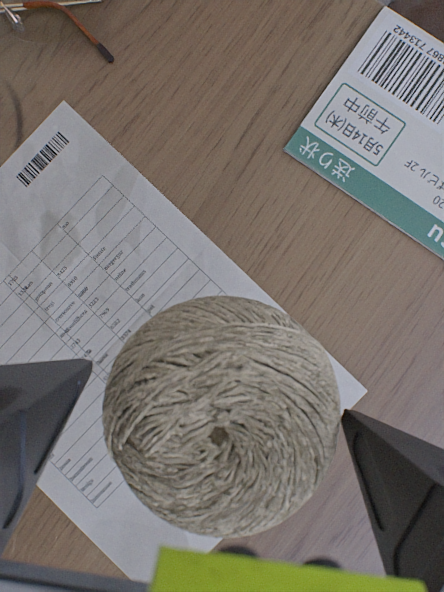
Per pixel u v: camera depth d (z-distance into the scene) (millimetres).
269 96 210
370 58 206
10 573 54
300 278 207
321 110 206
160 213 211
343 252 207
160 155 212
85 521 209
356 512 204
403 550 86
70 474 210
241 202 210
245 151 210
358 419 119
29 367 100
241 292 208
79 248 212
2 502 73
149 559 207
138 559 207
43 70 216
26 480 82
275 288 208
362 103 206
